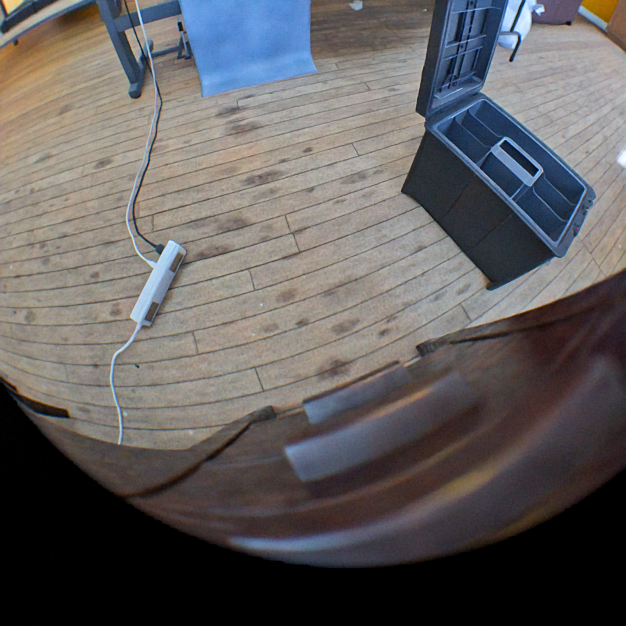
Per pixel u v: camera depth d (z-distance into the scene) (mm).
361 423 115
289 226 709
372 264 658
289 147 892
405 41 1465
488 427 52
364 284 622
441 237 721
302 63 1208
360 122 999
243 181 787
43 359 257
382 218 750
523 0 1133
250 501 52
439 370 152
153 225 648
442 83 610
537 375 106
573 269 645
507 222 495
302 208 749
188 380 403
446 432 98
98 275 509
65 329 366
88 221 604
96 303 456
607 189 869
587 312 138
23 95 942
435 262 670
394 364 262
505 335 232
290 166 842
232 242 657
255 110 996
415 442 100
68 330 369
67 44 1340
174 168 786
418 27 1620
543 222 510
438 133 591
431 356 328
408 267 658
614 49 2246
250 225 697
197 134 891
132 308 482
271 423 241
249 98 1039
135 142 835
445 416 115
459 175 571
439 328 552
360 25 1551
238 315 535
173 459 99
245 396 408
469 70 672
